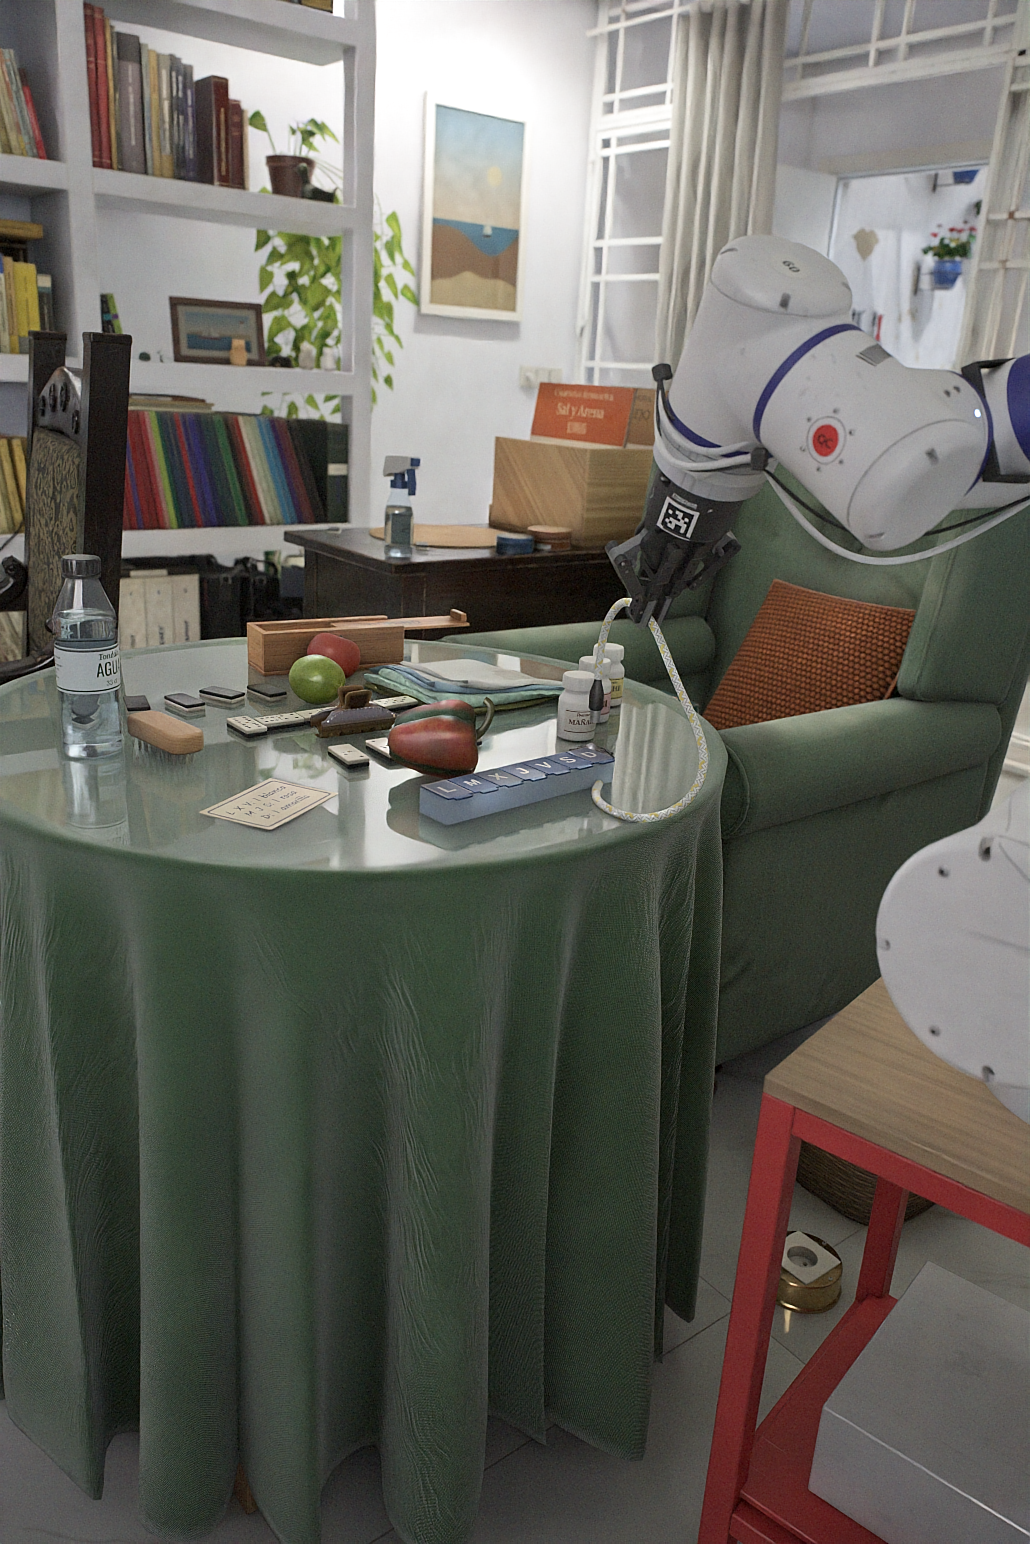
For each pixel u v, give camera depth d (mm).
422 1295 1019
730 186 4086
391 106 4161
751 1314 999
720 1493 1069
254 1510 1183
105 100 3002
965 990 717
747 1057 2031
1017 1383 1080
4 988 1024
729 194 4094
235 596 3600
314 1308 1006
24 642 1999
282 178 3485
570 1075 1097
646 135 4872
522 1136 1069
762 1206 966
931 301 6339
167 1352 1036
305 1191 972
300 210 3380
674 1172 1339
